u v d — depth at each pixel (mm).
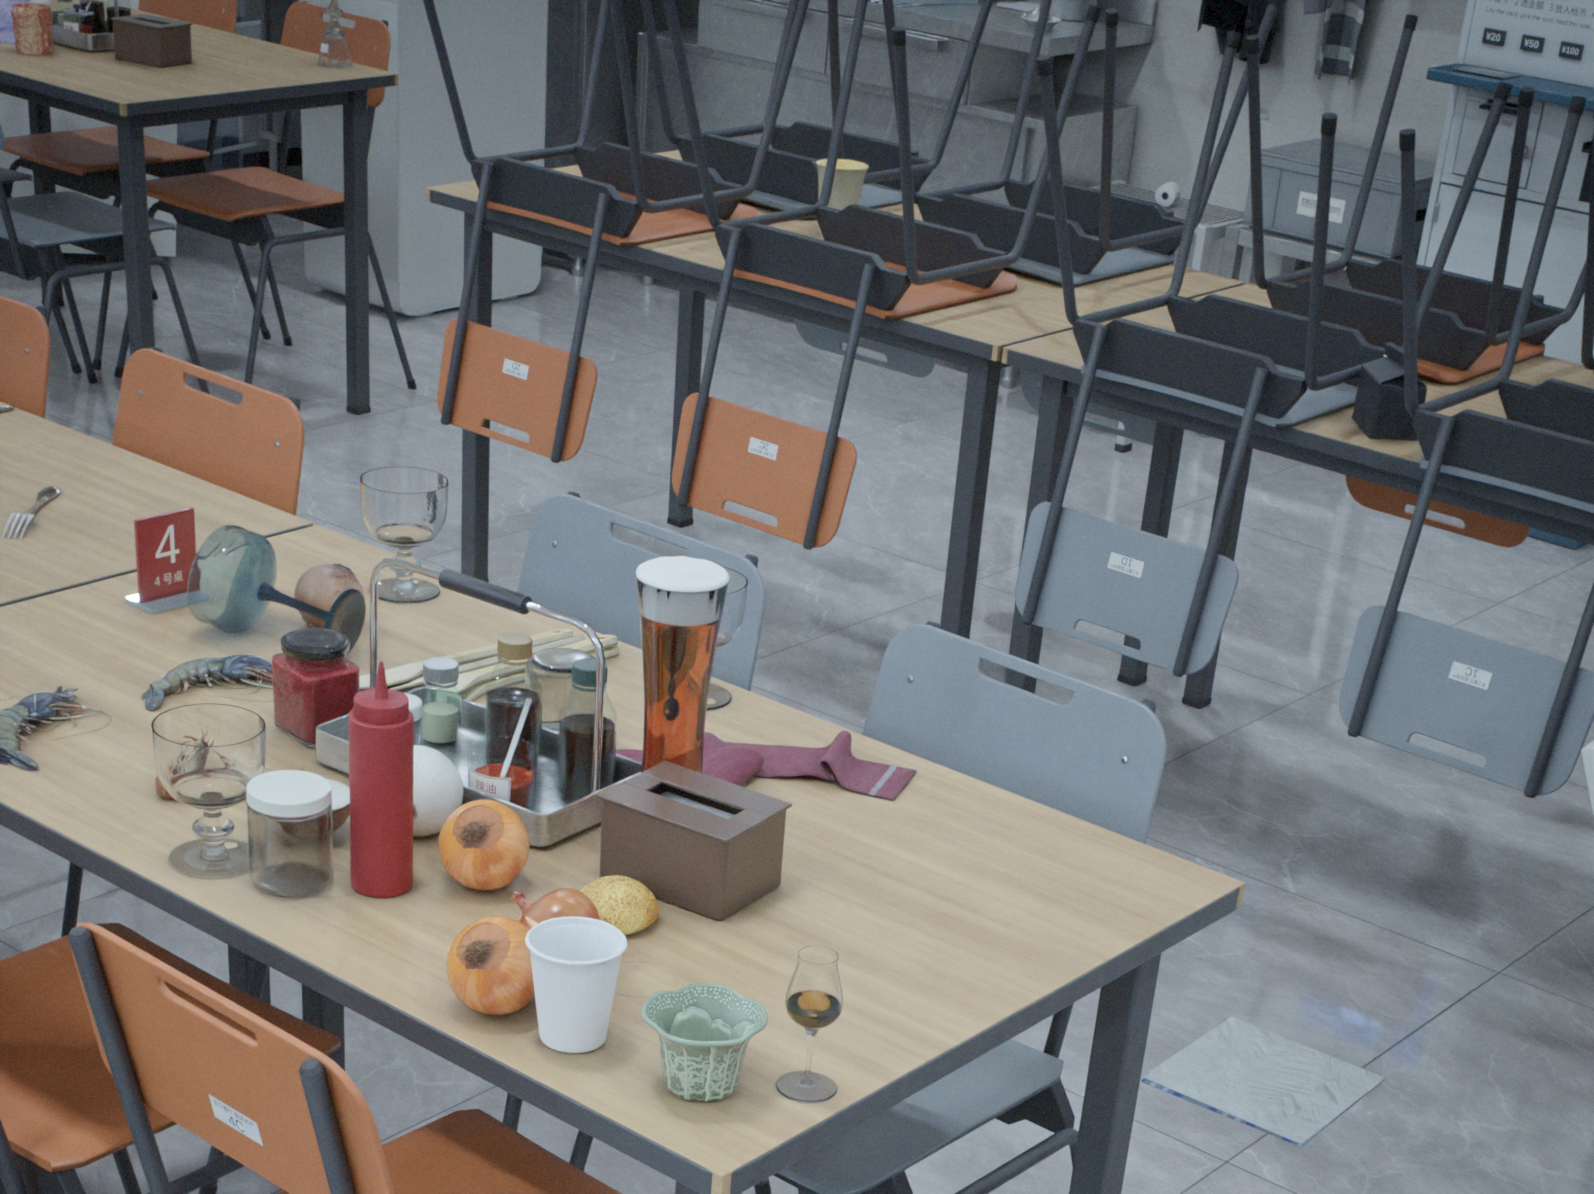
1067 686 2667
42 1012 2662
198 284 6962
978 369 4153
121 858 2295
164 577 2824
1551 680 3560
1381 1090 3644
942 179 6559
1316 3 6054
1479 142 3803
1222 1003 3835
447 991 2130
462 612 2880
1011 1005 2181
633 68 7157
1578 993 3948
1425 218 5828
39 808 2370
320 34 6007
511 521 5475
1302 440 3774
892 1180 2542
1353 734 3732
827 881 2360
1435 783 4617
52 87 5305
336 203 5939
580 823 2397
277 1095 1977
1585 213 5608
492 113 6742
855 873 2379
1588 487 3502
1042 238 4491
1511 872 4313
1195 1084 3616
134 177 5331
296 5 6042
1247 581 5492
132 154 5306
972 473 4234
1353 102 6214
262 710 2603
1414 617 3665
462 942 2069
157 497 3139
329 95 5643
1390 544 5783
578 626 2338
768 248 4249
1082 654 5044
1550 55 5521
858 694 4780
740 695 2731
